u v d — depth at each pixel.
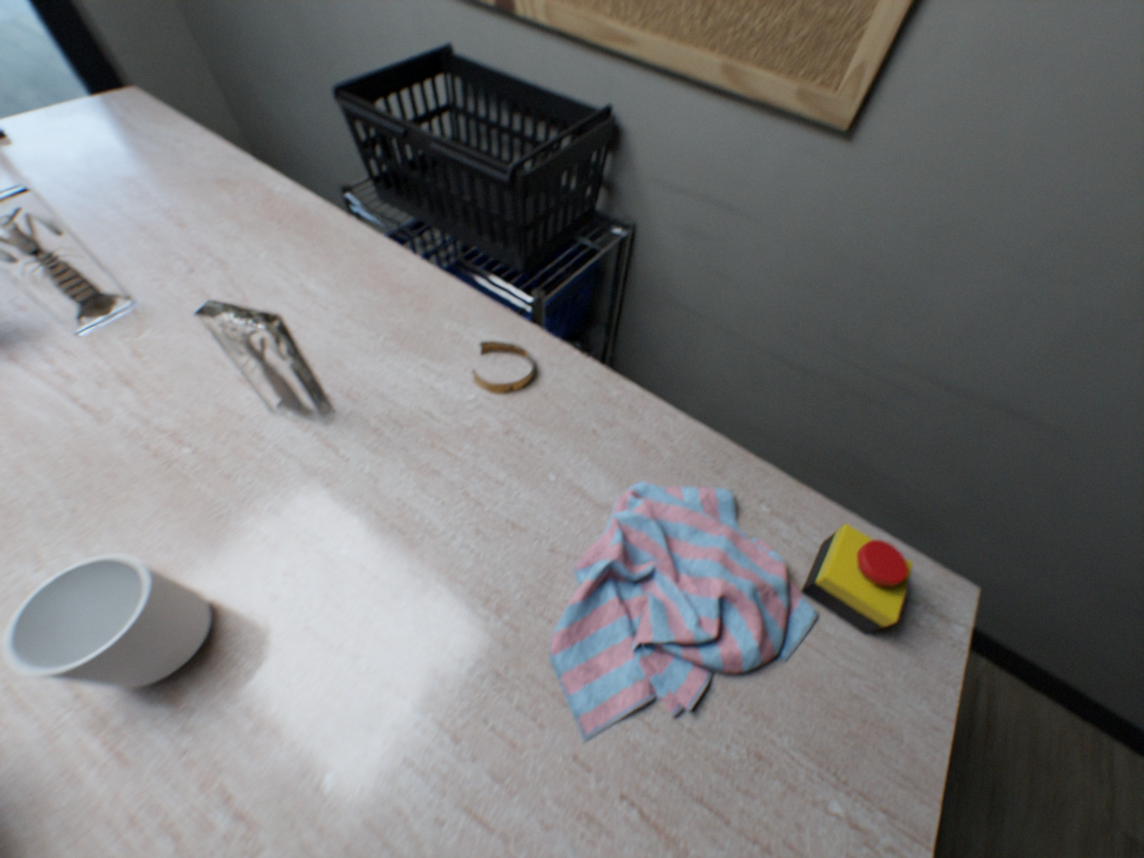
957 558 1.087
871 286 0.820
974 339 0.780
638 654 0.438
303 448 0.558
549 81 0.930
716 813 0.394
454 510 0.528
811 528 0.548
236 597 0.461
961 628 0.496
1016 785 1.090
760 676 0.455
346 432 0.575
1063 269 0.665
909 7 0.582
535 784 0.396
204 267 0.722
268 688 0.421
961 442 0.905
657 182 0.930
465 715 0.419
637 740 0.418
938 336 0.809
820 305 0.894
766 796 0.403
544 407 0.618
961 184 0.668
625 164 0.946
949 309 0.773
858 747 0.429
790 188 0.796
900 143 0.678
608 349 1.299
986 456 0.894
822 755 0.423
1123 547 0.861
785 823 0.395
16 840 0.358
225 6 1.384
